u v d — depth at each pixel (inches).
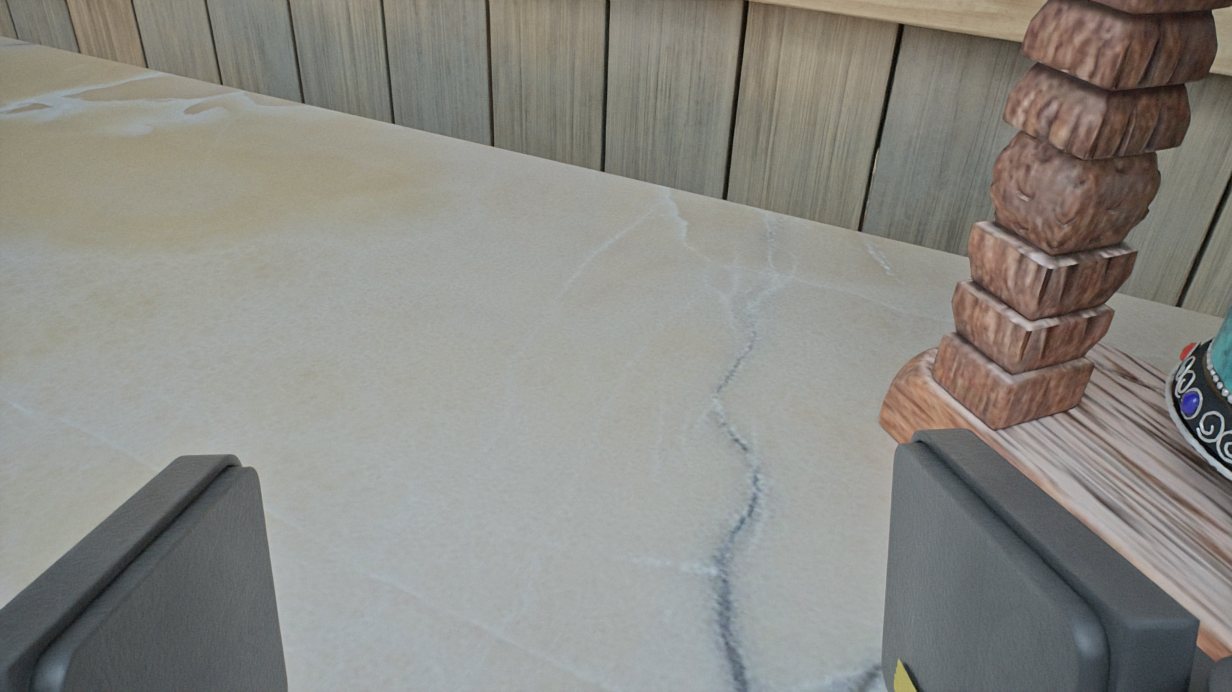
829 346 13.94
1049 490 9.65
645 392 12.74
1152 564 8.73
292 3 36.96
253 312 14.10
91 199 17.33
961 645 3.09
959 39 26.31
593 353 13.52
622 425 12.09
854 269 16.12
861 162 29.44
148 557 2.82
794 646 9.16
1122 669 2.27
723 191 32.34
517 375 12.96
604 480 11.16
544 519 10.55
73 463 11.00
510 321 14.18
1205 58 8.44
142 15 41.31
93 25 43.19
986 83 26.56
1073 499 9.49
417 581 9.68
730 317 14.55
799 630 9.33
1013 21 24.20
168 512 3.03
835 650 9.13
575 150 34.22
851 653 9.11
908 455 3.57
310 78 38.50
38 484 10.67
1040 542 2.67
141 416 11.83
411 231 16.68
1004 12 24.19
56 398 12.07
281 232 16.45
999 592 2.78
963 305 10.44
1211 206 25.40
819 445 11.90
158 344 13.25
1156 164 9.14
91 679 2.39
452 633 9.13
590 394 12.65
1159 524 9.21
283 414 11.99
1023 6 23.92
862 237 17.24
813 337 14.14
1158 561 8.77
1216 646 8.06
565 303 14.71
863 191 29.90
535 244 16.44
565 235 16.79
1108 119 8.41
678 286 15.34
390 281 15.09
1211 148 24.71
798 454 11.73
